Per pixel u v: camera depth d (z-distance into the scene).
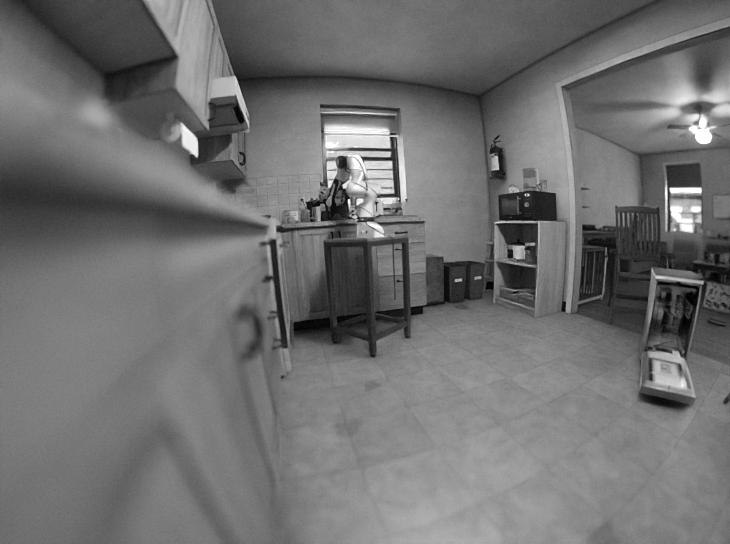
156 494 0.156
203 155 1.767
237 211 0.562
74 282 0.116
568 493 0.604
